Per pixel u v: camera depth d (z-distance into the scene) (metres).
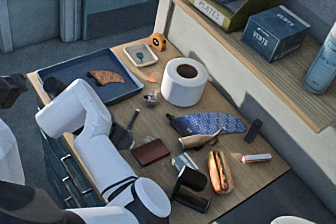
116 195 0.631
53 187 1.777
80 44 2.683
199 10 0.962
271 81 0.832
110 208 0.519
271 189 1.172
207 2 0.913
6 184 0.397
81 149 0.671
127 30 2.892
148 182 0.613
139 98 1.328
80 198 1.367
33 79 1.296
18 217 0.322
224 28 0.918
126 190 0.601
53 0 2.442
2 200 0.345
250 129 1.243
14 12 2.317
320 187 1.177
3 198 0.352
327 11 0.934
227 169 1.136
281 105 1.199
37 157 2.002
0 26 2.310
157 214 0.574
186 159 1.152
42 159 2.000
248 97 1.316
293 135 1.201
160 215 0.578
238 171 1.196
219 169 1.133
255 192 1.156
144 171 1.133
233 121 1.329
